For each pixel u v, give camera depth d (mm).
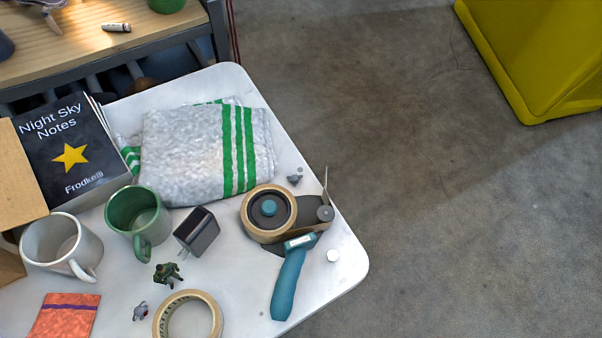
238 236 658
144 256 574
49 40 717
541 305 1387
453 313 1350
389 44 1918
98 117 669
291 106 1703
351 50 1881
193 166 673
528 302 1388
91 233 592
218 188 665
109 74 1124
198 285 617
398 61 1871
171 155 682
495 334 1329
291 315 607
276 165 704
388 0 2062
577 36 1404
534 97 1639
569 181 1633
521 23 1634
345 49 1881
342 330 1296
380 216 1494
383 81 1808
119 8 768
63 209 603
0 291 594
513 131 1730
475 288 1396
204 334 586
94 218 654
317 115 1691
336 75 1803
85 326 573
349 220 1476
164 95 779
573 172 1655
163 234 622
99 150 639
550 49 1519
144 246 623
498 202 1562
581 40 1392
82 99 682
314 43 1884
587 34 1369
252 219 619
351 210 1496
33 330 565
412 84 1812
